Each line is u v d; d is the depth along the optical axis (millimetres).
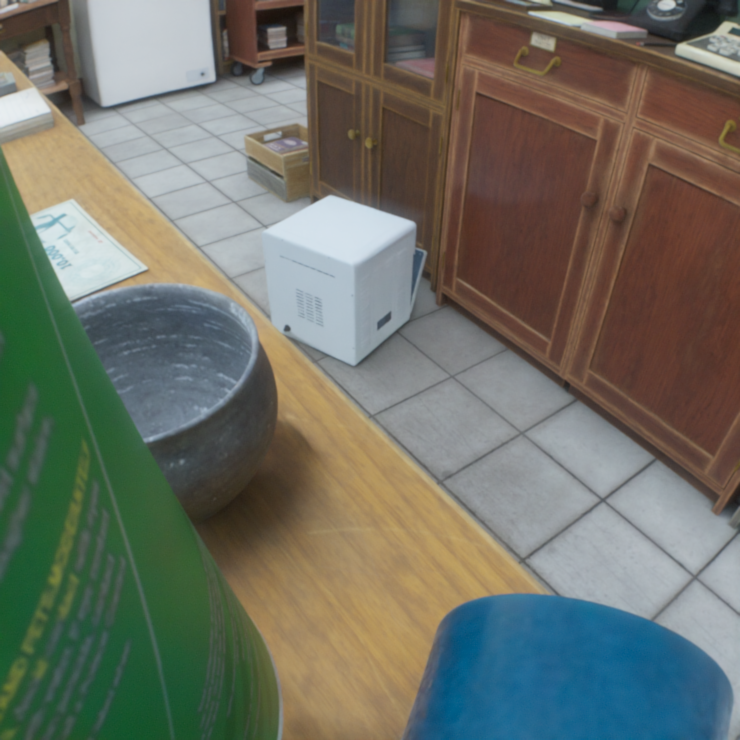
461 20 1406
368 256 1570
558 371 1714
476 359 1841
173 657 55
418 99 1716
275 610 207
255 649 100
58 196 423
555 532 1416
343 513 238
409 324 1941
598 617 127
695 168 1141
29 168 464
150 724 51
